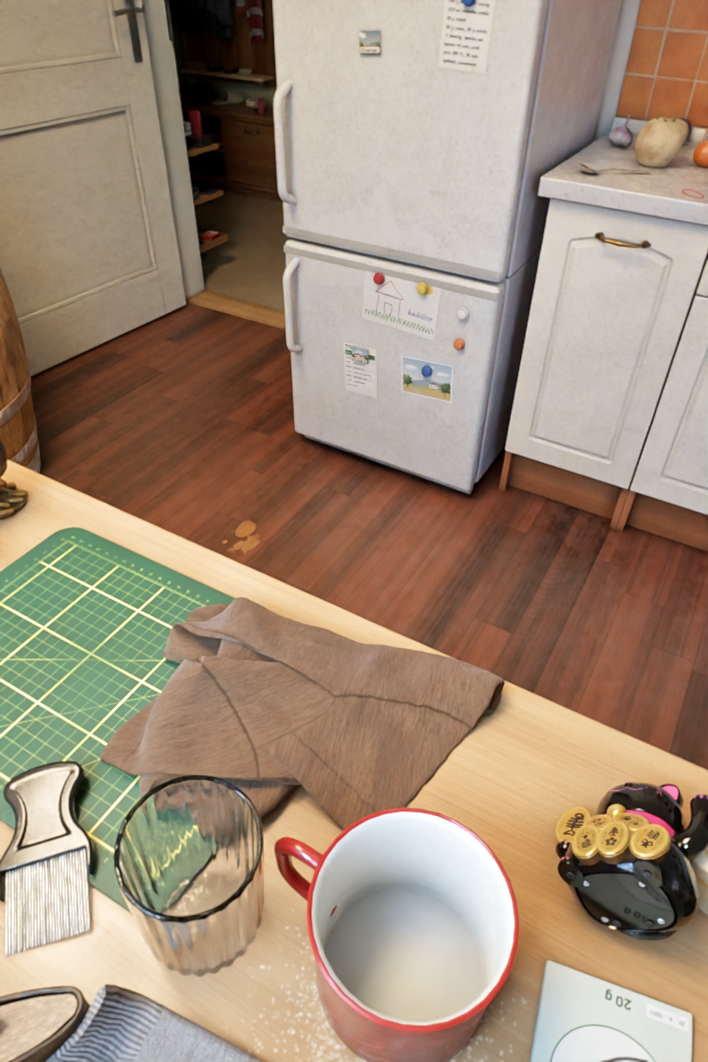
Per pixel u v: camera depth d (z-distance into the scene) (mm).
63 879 388
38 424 2289
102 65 2283
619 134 1684
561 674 1556
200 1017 346
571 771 452
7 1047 302
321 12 1434
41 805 413
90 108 2306
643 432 1712
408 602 1714
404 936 372
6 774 439
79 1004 316
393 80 1441
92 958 365
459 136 1439
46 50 2132
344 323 1857
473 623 1666
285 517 1951
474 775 449
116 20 2262
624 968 366
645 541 1902
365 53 1432
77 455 2159
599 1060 332
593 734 474
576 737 472
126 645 520
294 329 1955
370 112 1503
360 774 436
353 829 334
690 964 367
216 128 4438
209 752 433
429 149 1485
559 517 1973
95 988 354
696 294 1488
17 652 513
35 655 511
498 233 1514
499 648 1609
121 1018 331
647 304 1537
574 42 1459
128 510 1962
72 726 467
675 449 1699
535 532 1922
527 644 1620
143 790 418
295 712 460
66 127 2281
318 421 2111
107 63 2294
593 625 1668
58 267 2454
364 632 539
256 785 428
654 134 1515
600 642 1628
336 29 1439
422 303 1704
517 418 1871
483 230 1527
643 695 1516
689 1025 343
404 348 1806
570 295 1612
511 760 458
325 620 547
